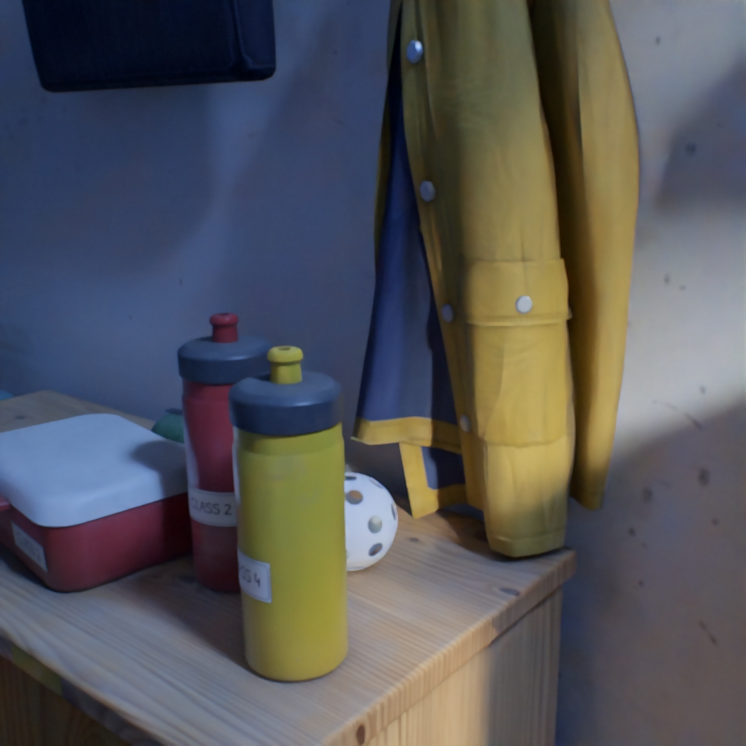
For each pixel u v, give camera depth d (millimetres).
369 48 746
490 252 596
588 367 631
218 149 894
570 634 746
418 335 688
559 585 674
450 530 724
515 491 640
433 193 623
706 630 665
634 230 581
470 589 628
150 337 1042
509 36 563
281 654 513
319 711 495
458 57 573
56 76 936
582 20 549
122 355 1089
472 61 569
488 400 624
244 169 876
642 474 670
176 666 539
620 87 561
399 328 679
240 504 502
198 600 617
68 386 1189
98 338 1115
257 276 899
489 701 639
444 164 607
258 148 857
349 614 597
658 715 708
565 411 642
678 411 641
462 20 566
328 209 816
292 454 480
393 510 667
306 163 821
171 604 612
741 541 632
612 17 561
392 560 673
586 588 726
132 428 752
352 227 802
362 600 615
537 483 643
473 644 580
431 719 577
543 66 593
